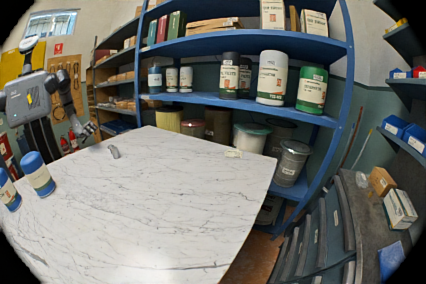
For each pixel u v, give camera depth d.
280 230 0.734
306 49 0.471
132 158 0.474
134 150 0.531
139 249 0.174
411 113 0.150
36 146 0.382
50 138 0.474
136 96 0.900
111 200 0.276
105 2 1.004
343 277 0.075
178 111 0.959
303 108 0.519
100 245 0.153
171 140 0.644
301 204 0.604
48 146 0.463
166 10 0.619
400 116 0.233
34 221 0.099
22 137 0.639
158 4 0.536
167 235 0.219
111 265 0.121
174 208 0.290
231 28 0.489
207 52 0.873
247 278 0.521
